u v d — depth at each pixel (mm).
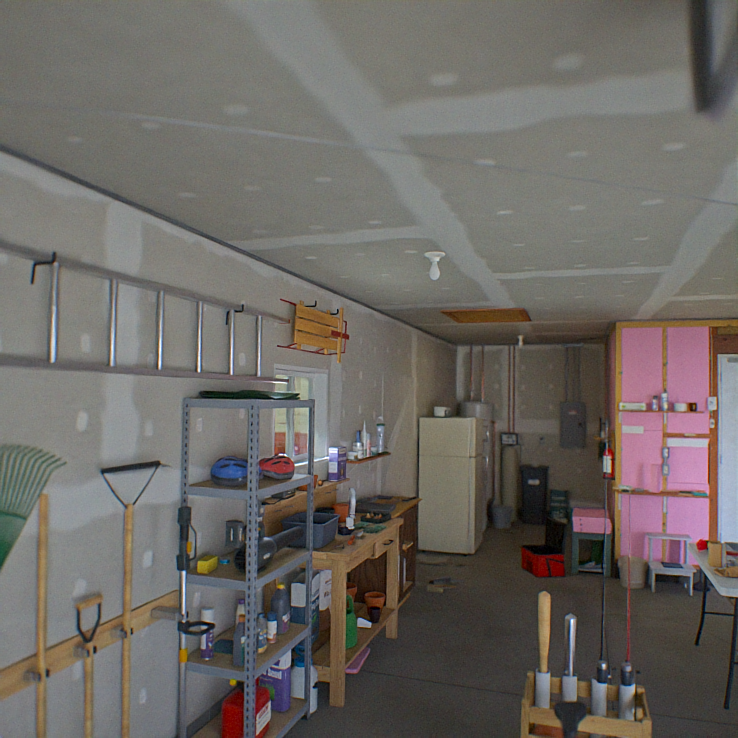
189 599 3086
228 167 2242
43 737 2113
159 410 2871
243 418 3594
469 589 5889
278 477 3289
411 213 2782
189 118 1839
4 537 1982
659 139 1927
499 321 6531
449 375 9233
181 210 2777
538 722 2798
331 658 3625
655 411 6065
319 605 4189
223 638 3270
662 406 6113
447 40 1414
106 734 2520
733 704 3621
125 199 2557
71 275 2362
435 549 7228
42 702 2115
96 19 1338
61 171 2232
